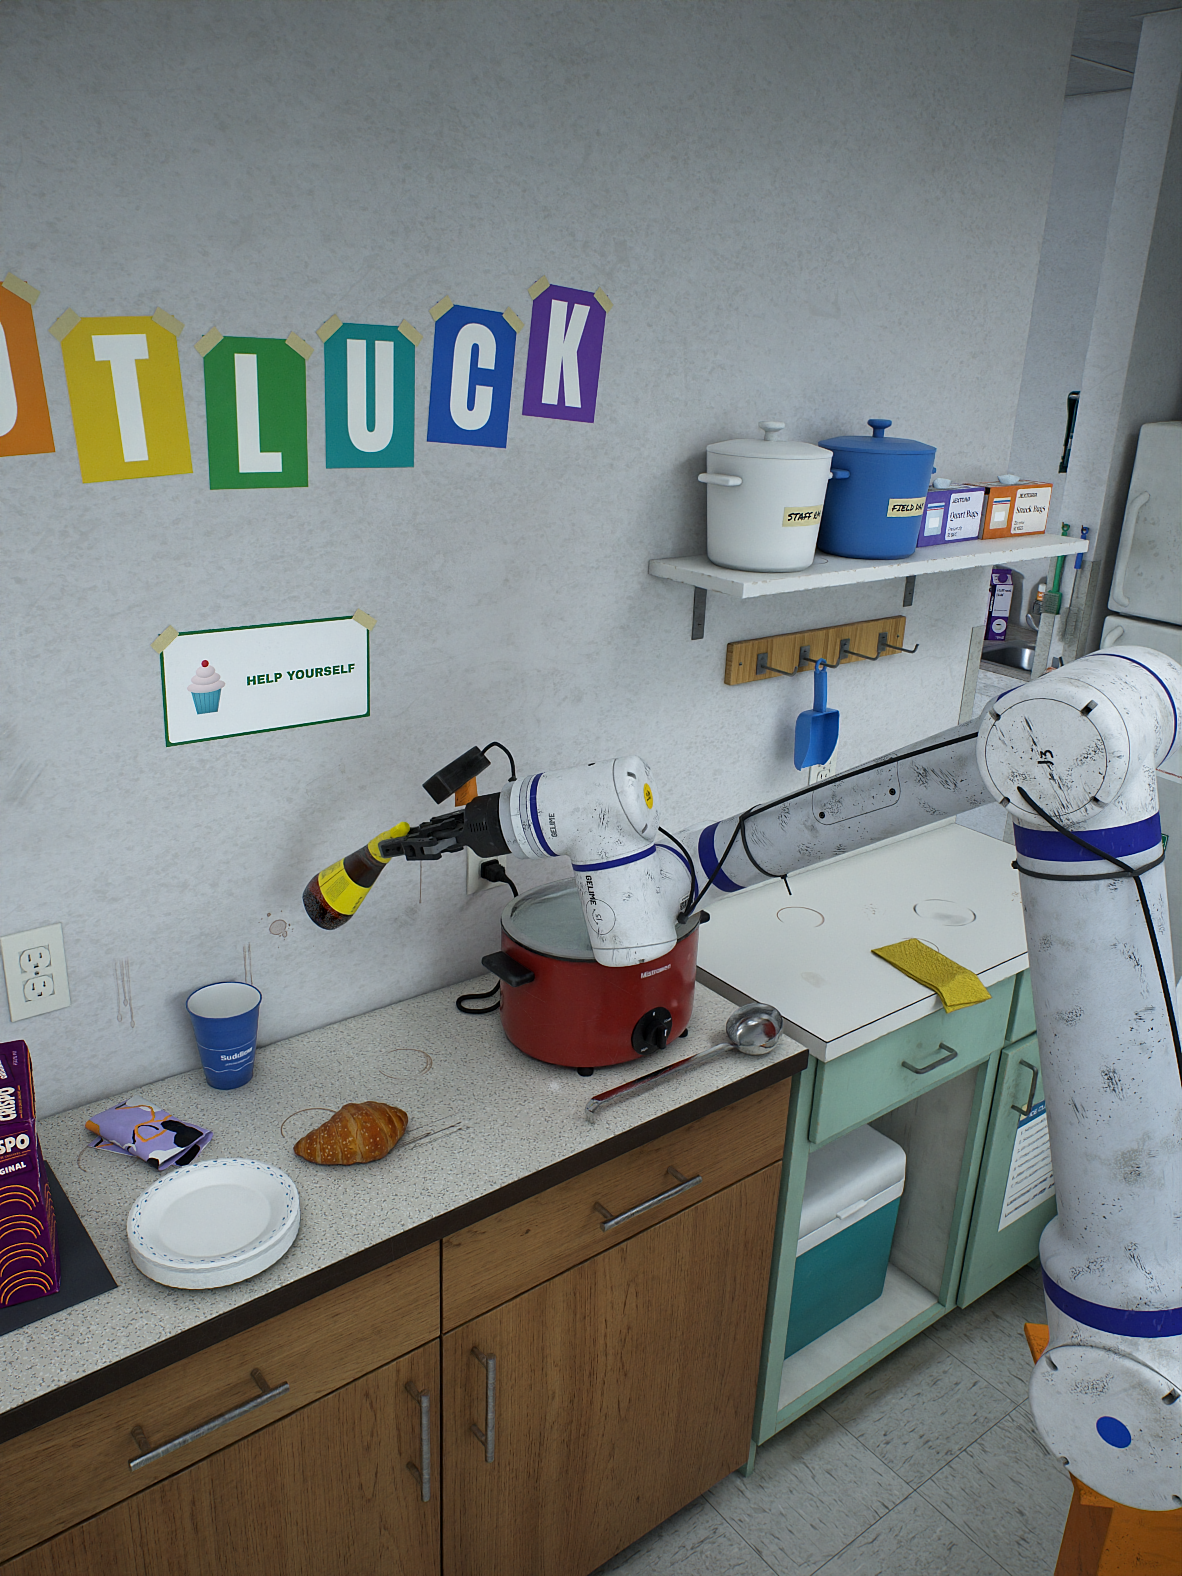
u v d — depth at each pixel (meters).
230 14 1.306
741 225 1.808
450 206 1.521
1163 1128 1.053
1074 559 3.326
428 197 1.500
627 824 1.380
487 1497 1.649
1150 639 3.226
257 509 1.485
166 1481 1.302
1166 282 3.110
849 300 1.988
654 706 1.990
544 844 1.423
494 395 1.638
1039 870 1.043
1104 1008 1.035
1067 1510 2.096
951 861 2.415
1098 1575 1.389
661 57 1.642
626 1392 1.776
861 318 2.017
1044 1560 2.008
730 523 1.806
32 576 1.351
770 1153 1.821
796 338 1.942
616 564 1.854
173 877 1.561
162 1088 1.612
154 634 1.453
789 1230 1.943
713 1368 1.902
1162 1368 1.064
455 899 1.855
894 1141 2.418
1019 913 2.205
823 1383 2.193
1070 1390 1.114
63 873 1.472
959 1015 2.035
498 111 1.523
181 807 1.539
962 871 2.371
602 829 1.389
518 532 1.727
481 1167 1.485
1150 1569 1.379
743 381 1.901
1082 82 3.690
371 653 1.641
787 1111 1.816
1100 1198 1.076
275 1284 1.293
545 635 1.811
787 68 1.775
